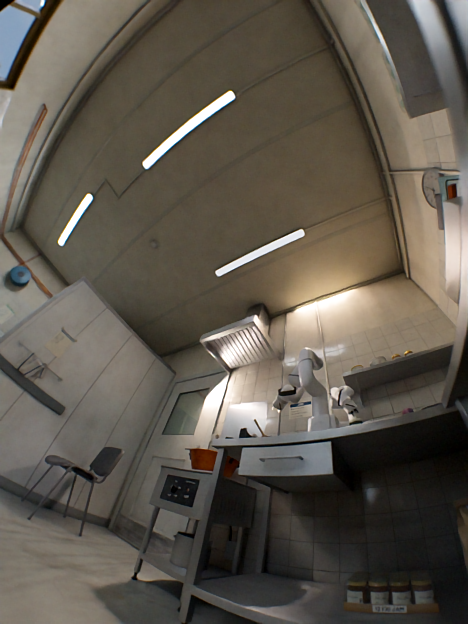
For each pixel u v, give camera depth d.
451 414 0.555
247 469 0.790
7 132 0.926
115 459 1.435
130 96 1.333
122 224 2.316
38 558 0.409
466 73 0.103
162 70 1.185
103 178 1.919
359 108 1.286
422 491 0.791
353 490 0.921
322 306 2.582
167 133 1.612
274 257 2.435
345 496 0.984
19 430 1.141
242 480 1.364
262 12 0.823
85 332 2.032
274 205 2.041
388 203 1.804
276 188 1.923
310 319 2.505
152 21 0.829
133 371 2.491
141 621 0.340
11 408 1.140
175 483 1.027
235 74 1.227
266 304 2.893
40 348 1.527
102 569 0.603
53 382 1.561
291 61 1.105
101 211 2.203
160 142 1.672
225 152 1.729
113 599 0.405
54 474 1.256
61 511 1.145
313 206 1.992
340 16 0.646
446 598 0.292
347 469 0.903
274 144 1.640
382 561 0.635
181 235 2.371
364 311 2.118
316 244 2.260
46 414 1.404
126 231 2.379
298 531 0.938
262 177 1.865
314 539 0.867
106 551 0.850
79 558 0.599
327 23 0.769
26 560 0.351
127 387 2.336
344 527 0.852
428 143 0.836
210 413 2.105
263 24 0.900
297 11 0.794
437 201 0.684
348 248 2.227
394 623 0.243
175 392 2.749
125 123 1.519
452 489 0.710
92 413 1.829
